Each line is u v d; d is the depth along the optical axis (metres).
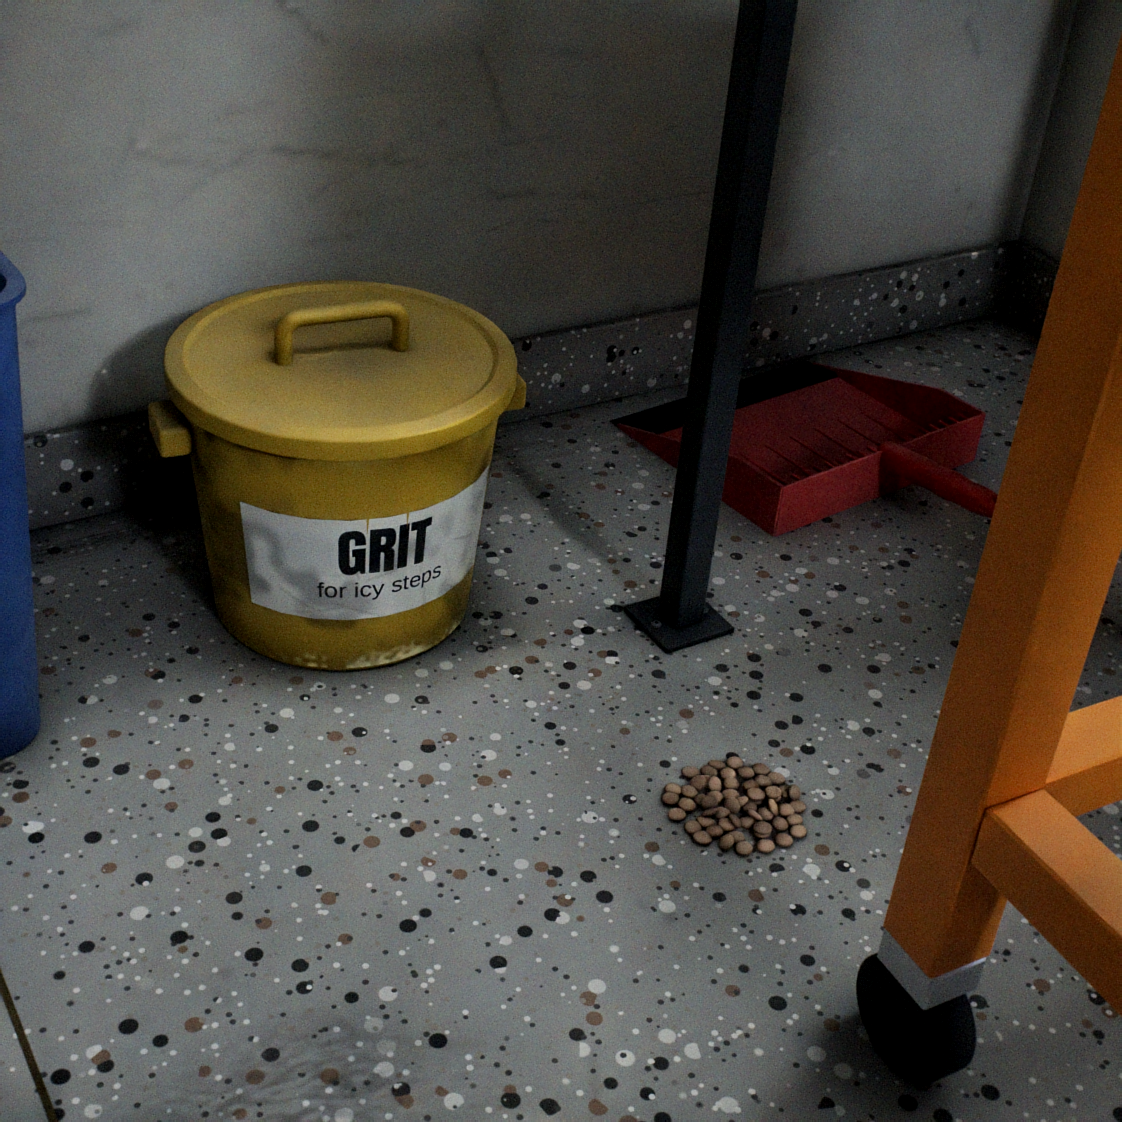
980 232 1.613
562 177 1.311
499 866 0.954
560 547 1.246
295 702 1.066
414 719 1.061
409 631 1.094
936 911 0.769
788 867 0.971
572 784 1.019
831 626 1.185
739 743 1.065
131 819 0.964
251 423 0.974
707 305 1.028
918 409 1.446
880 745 1.074
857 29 1.393
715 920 0.930
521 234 1.319
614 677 1.114
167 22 1.077
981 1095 0.841
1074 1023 0.886
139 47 1.075
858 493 1.324
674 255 1.417
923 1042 0.816
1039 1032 0.879
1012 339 1.627
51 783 0.985
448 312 1.128
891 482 1.346
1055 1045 0.872
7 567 0.921
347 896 0.925
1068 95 1.550
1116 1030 0.884
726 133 0.969
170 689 1.068
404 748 1.036
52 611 1.130
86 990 0.855
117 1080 0.809
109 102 1.084
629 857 0.968
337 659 1.088
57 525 1.220
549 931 0.914
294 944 0.892
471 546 1.109
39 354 1.152
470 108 1.232
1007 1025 0.881
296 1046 0.834
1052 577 0.653
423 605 1.088
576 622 1.165
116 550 1.198
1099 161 0.584
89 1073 0.811
